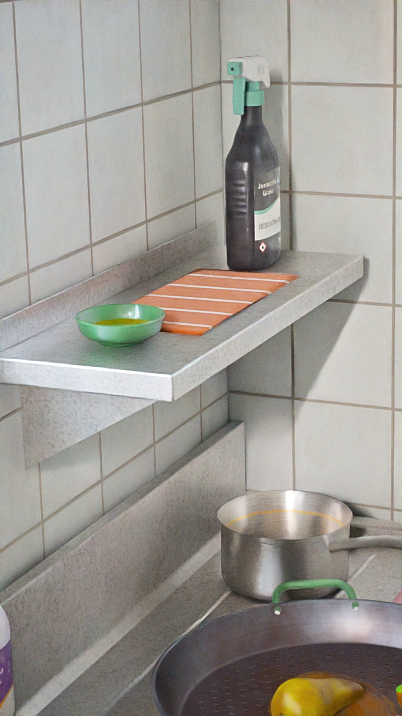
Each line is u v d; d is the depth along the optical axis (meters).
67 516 1.984
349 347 2.310
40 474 1.914
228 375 2.402
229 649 1.977
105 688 1.931
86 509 2.028
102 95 1.968
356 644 2.009
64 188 1.904
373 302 2.277
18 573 1.888
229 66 2.054
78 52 1.905
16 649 1.845
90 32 1.926
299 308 2.006
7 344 1.801
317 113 2.238
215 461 2.316
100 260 2.002
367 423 2.329
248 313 1.924
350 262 2.170
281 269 2.139
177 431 2.255
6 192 1.787
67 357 1.763
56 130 1.874
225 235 2.344
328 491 2.383
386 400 2.308
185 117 2.186
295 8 2.212
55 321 1.895
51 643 1.919
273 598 2.035
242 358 2.385
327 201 2.266
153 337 1.832
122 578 2.077
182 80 2.167
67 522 1.986
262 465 2.417
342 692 1.814
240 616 1.999
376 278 2.266
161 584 2.185
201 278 2.090
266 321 1.911
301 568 2.126
